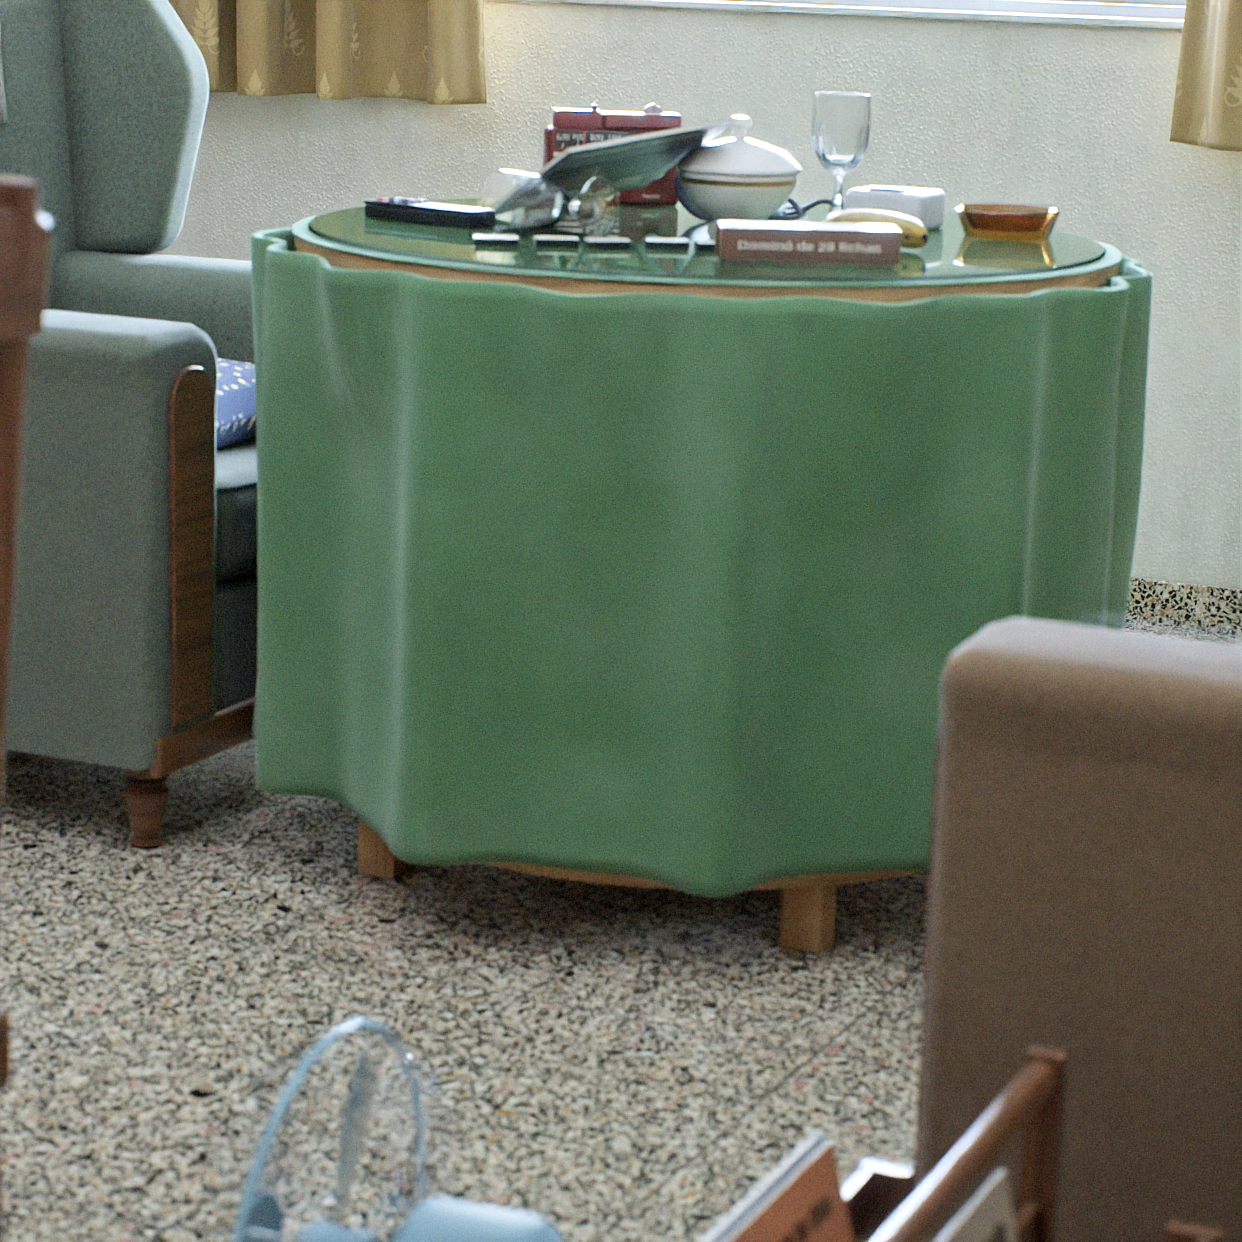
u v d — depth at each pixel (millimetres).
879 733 3291
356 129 5535
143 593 3578
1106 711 2043
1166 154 4922
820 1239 1902
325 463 3431
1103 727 2048
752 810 3227
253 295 3591
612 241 3379
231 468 3787
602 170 3590
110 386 3541
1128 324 3431
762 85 5191
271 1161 2781
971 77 5035
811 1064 3059
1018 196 5038
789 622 3220
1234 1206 2076
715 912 3522
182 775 4015
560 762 3278
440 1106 1995
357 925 3439
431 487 3213
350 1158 1855
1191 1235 1950
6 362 1780
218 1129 2850
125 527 3569
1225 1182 2076
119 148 4274
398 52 5430
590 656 3230
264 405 3457
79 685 3638
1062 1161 2124
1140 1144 2097
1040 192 5022
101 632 3611
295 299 3399
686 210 3725
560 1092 2966
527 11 5350
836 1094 2982
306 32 5491
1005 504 3236
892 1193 2030
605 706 3245
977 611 3260
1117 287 3331
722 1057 3071
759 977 3308
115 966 3282
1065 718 2057
